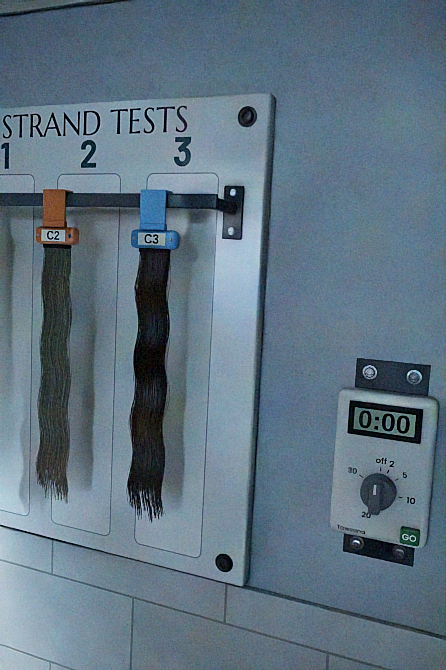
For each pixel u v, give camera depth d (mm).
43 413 587
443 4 487
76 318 622
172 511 598
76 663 670
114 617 646
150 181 578
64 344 571
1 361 663
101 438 622
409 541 502
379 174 516
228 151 546
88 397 624
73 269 618
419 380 514
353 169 523
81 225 610
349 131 522
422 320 513
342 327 538
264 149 534
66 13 616
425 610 532
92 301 613
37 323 640
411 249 511
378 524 515
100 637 655
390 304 521
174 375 585
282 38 537
